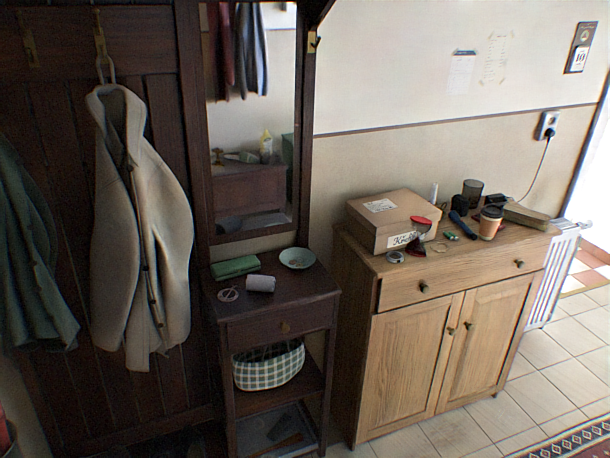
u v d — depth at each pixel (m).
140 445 1.939
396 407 2.013
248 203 1.612
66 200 1.382
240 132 1.478
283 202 1.664
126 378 1.784
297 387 1.835
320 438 1.983
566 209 2.339
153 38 1.251
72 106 1.300
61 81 1.230
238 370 1.741
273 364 1.744
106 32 1.204
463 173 1.986
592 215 3.409
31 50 1.114
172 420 1.971
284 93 1.471
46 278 1.325
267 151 1.545
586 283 3.171
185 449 1.878
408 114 1.736
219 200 1.564
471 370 2.101
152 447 1.896
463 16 1.629
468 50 1.703
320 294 1.563
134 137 1.259
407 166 1.852
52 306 1.348
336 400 2.139
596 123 2.119
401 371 1.898
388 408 1.992
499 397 2.357
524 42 1.781
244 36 1.344
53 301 1.350
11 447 1.548
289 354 1.771
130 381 1.798
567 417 2.272
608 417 2.265
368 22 1.507
